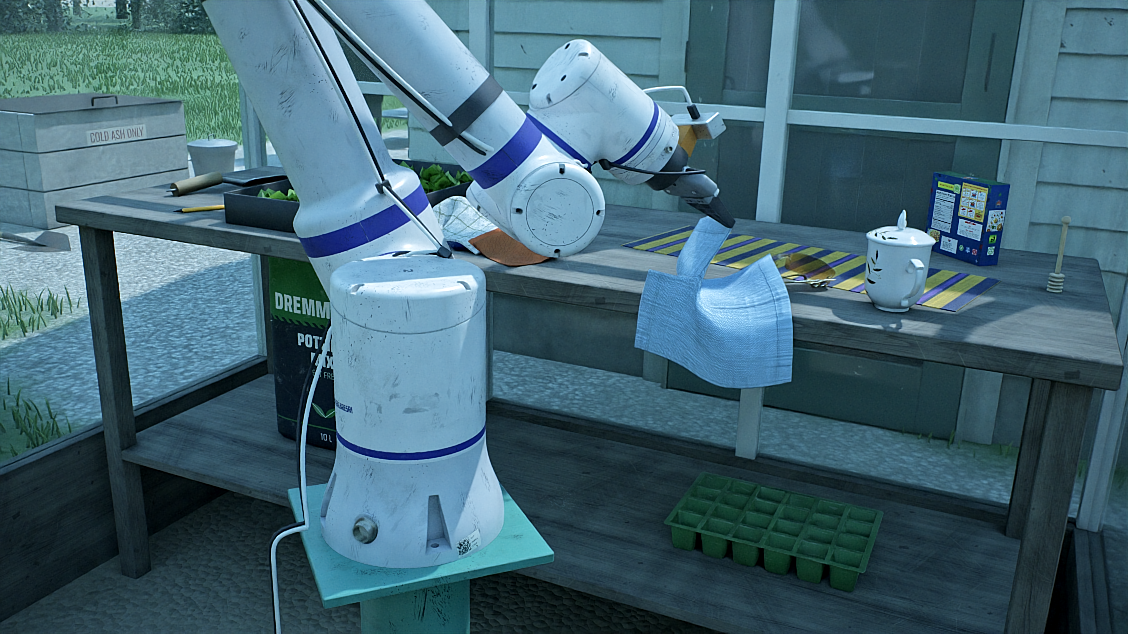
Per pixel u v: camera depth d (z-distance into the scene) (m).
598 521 1.740
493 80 0.990
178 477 2.270
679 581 1.563
